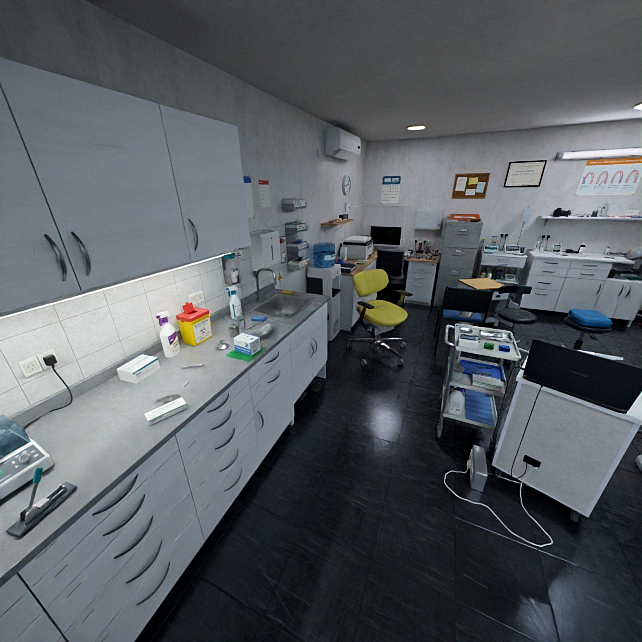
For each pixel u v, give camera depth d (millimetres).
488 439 2244
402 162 4697
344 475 1971
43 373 1250
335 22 1346
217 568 1506
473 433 2298
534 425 1677
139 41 1410
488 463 2052
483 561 1528
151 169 1209
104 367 1473
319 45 1556
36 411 1233
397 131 3954
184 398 1342
